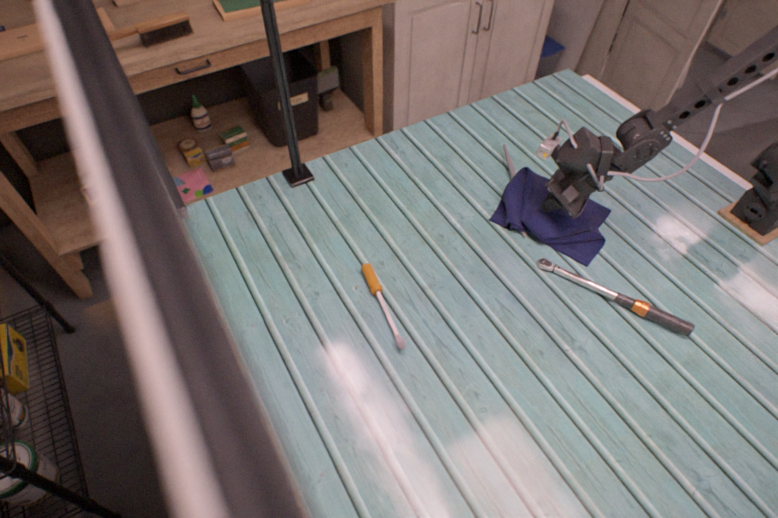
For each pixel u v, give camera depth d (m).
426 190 1.170
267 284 1.002
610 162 0.908
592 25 2.672
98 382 1.789
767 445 0.805
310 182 1.187
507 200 1.090
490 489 0.763
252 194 1.161
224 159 2.065
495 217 1.112
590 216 1.091
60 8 0.264
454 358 0.900
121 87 0.219
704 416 0.834
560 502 0.752
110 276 2.082
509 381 0.873
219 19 1.607
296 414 0.836
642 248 1.061
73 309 1.981
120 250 0.161
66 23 0.254
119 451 1.639
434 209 1.132
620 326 0.942
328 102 2.320
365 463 0.787
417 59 2.172
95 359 1.845
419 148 1.265
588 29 2.689
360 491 0.761
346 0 1.691
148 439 1.663
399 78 2.190
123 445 1.651
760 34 2.909
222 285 1.000
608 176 0.952
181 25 1.510
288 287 0.997
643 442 0.808
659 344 0.919
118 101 0.212
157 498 1.550
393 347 0.914
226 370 0.135
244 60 1.671
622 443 0.807
